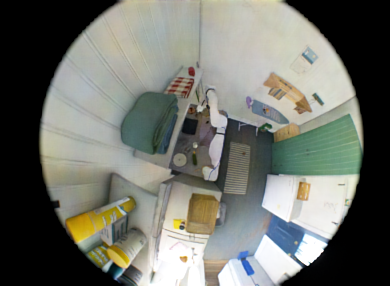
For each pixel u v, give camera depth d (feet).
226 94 4.637
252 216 4.533
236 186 5.279
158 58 0.937
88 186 0.358
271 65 2.060
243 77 3.199
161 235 1.904
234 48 2.038
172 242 1.785
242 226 4.285
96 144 0.486
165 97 0.910
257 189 5.219
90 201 0.334
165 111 0.850
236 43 1.819
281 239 2.258
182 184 2.601
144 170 1.477
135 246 0.319
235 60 2.526
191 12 0.718
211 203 2.420
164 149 1.118
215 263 2.942
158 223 1.706
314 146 2.314
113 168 0.733
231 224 4.379
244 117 6.305
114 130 0.698
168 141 1.164
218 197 2.508
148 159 1.106
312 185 2.301
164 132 0.949
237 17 0.879
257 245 3.452
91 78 0.254
